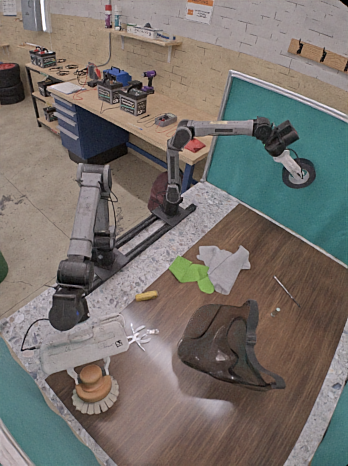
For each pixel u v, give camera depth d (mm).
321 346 870
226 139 1247
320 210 1114
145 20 2063
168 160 989
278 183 1190
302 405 733
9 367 539
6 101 3870
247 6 1515
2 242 2096
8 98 3848
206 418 696
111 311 893
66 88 2309
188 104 2281
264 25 1525
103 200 766
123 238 1083
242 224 1257
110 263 974
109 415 679
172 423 681
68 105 2314
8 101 3881
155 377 762
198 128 868
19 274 1914
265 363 818
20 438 285
